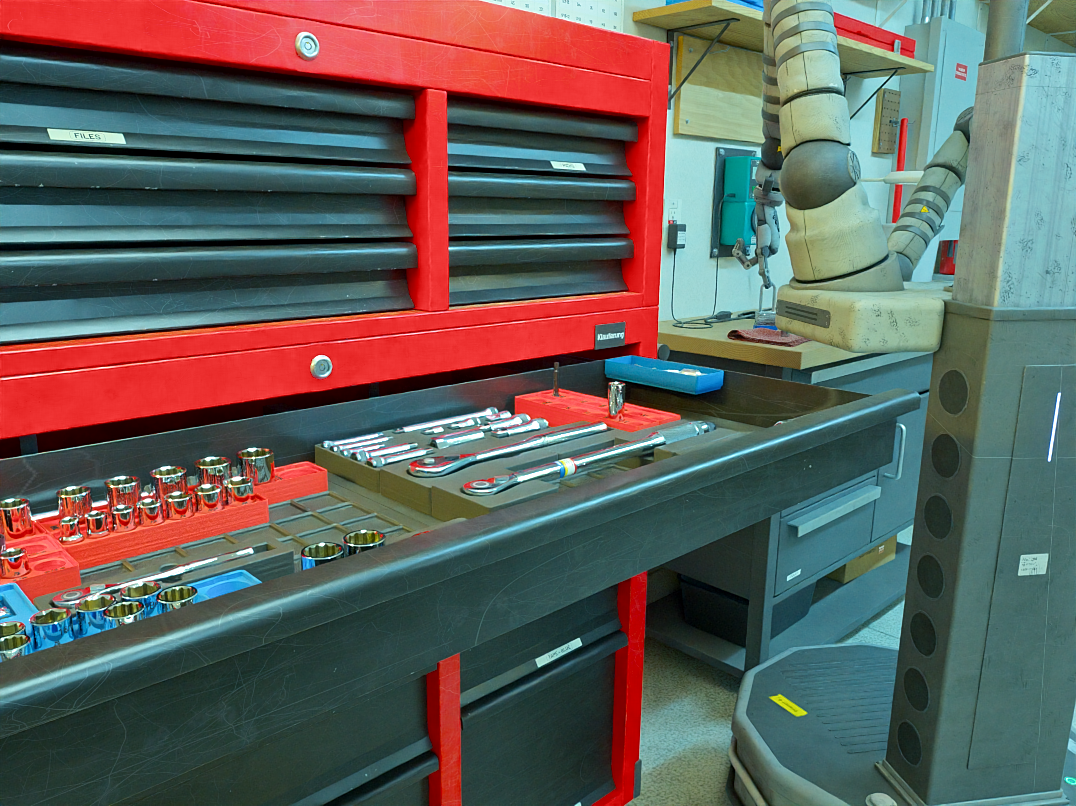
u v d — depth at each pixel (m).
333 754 1.045
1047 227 1.140
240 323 0.890
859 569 2.539
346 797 1.055
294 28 0.831
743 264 1.751
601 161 1.218
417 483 0.783
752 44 2.185
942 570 1.255
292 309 0.916
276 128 0.879
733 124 2.237
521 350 1.117
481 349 1.069
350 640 0.508
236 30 0.793
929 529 1.285
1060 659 1.286
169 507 0.712
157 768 0.436
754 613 1.921
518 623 0.608
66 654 0.387
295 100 0.864
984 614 1.244
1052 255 1.150
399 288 1.016
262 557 0.621
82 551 0.650
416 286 1.017
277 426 0.895
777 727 1.538
